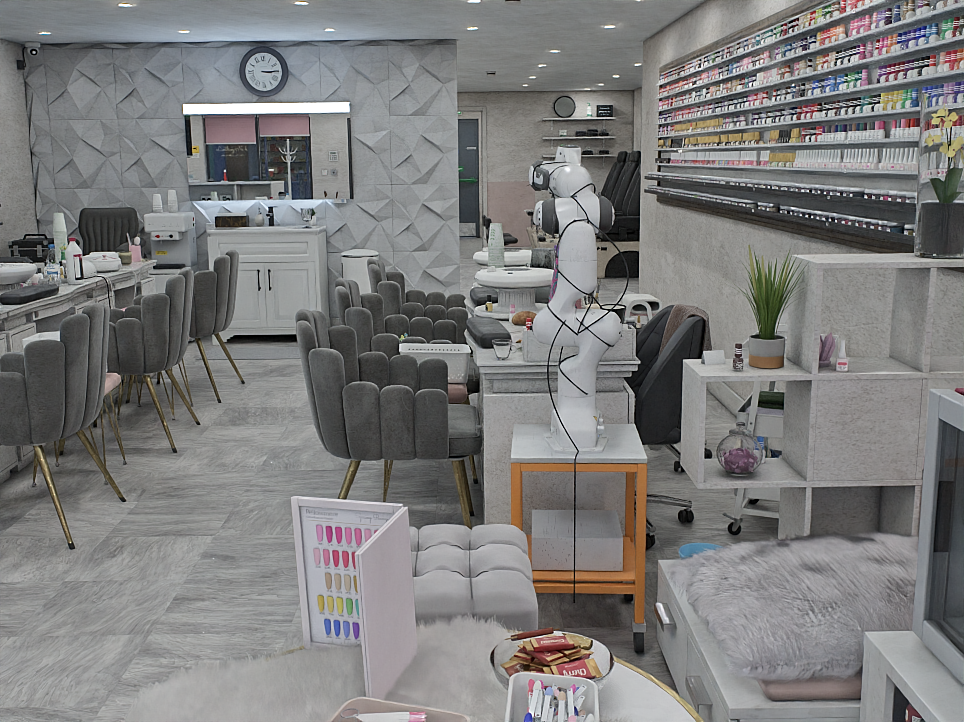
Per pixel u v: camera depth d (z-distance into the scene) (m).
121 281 6.189
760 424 3.802
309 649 1.956
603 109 14.668
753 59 5.139
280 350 7.802
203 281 6.033
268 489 4.532
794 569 2.380
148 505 4.340
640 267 8.793
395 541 1.754
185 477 4.718
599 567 3.026
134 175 8.350
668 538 3.894
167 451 5.144
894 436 2.671
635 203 12.068
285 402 6.151
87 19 6.789
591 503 3.402
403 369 4.029
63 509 4.304
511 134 14.871
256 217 8.289
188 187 8.377
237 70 8.194
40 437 3.819
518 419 3.346
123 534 4.007
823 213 4.000
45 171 8.344
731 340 5.801
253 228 8.236
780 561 2.442
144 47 8.168
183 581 3.552
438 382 4.041
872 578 2.310
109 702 2.763
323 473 4.752
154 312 5.000
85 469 4.860
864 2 3.695
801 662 2.163
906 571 2.374
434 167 8.365
